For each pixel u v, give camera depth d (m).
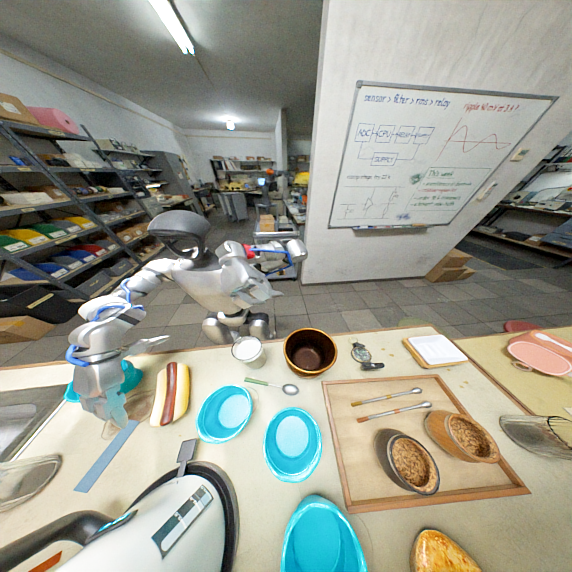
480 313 1.629
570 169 2.555
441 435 0.275
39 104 1.723
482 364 0.559
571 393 0.488
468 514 0.242
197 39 1.554
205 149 5.281
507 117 0.917
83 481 0.261
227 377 0.399
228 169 5.637
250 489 0.258
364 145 0.940
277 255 0.396
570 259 2.289
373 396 0.365
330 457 0.289
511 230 3.252
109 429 0.316
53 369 0.410
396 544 0.221
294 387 0.380
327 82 0.745
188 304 1.692
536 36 0.713
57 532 0.180
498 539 0.225
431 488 0.216
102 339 0.267
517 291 1.944
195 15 1.315
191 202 3.673
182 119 3.969
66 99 1.971
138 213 2.313
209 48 1.666
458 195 1.262
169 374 0.369
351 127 0.871
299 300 1.764
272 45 1.616
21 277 1.328
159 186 3.513
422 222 1.425
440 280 2.056
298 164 5.913
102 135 2.371
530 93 0.856
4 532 0.226
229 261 0.316
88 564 0.128
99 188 1.892
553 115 0.942
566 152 2.449
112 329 0.280
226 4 1.225
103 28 1.447
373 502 0.240
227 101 2.918
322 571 0.204
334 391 0.372
